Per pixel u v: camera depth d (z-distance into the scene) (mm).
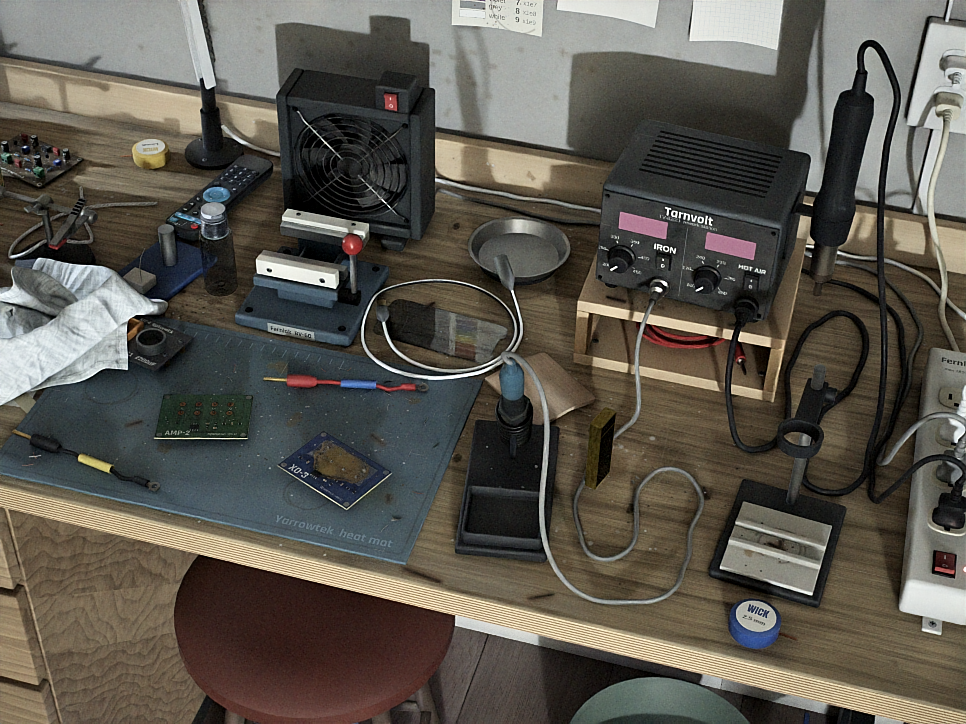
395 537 1338
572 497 1384
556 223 1710
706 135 1481
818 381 1277
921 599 1270
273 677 1606
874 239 1657
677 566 1323
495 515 1344
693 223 1401
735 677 1262
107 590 1720
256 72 1782
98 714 1765
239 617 1664
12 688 1620
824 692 1243
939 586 1260
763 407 1483
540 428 1436
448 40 1684
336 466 1385
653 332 1532
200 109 1764
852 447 1442
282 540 1337
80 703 1710
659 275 1450
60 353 1474
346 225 1572
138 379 1490
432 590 1301
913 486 1370
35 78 1844
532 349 1542
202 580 1707
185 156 1792
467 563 1321
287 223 1585
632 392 1495
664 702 1922
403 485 1387
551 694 2203
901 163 1622
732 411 1415
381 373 1504
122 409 1457
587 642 1287
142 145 1781
